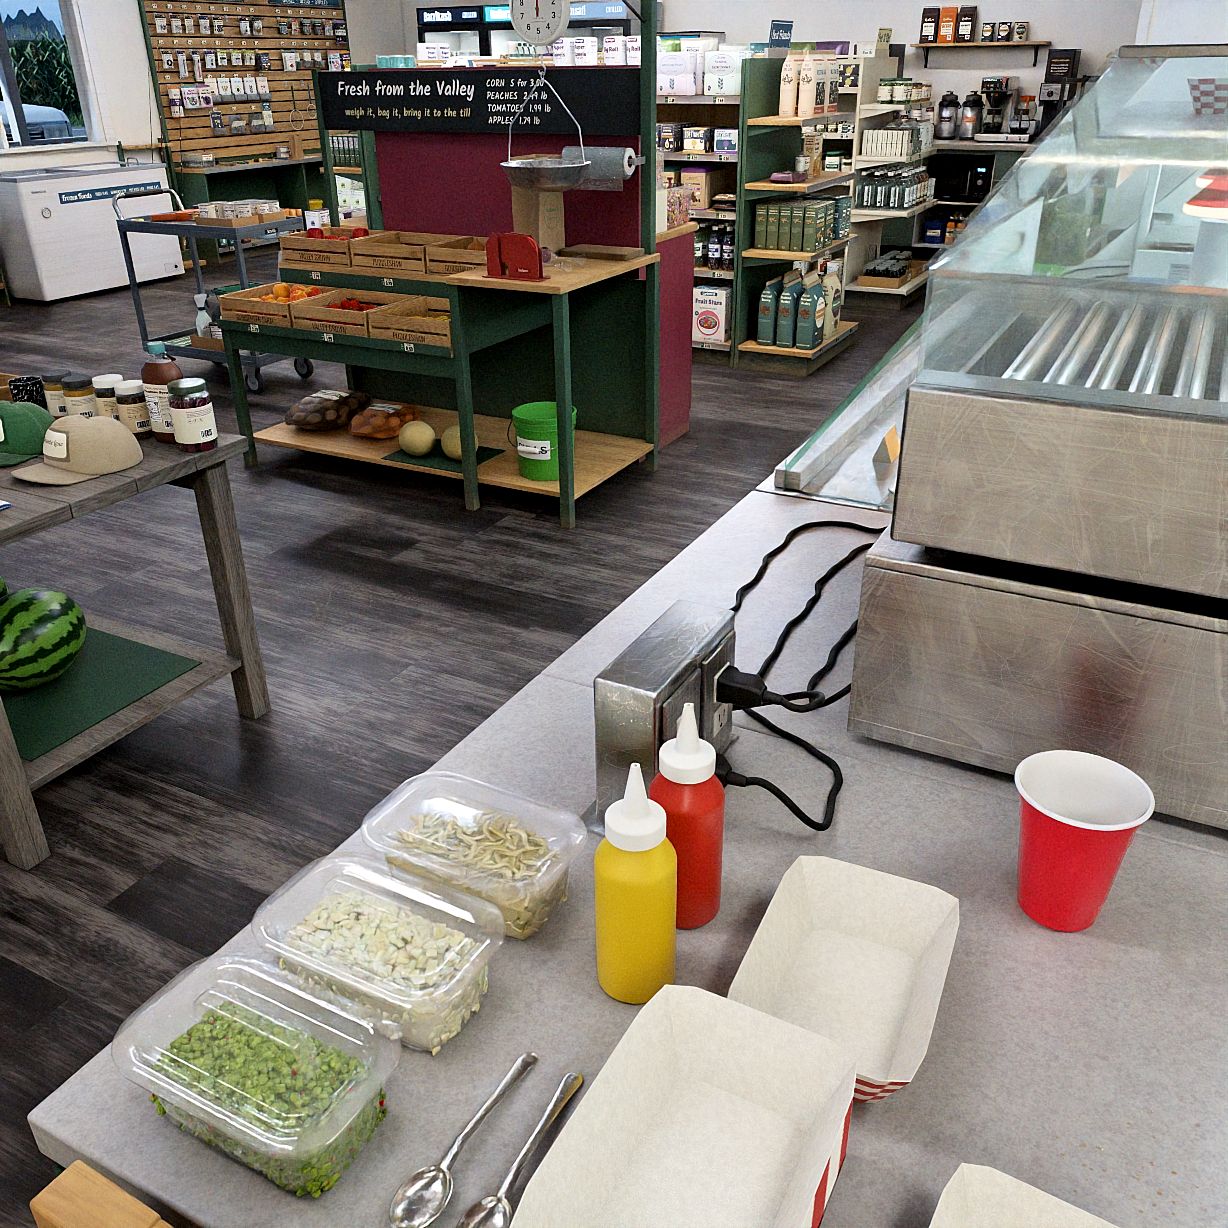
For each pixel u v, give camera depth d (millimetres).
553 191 3624
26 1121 1732
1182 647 879
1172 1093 704
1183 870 897
